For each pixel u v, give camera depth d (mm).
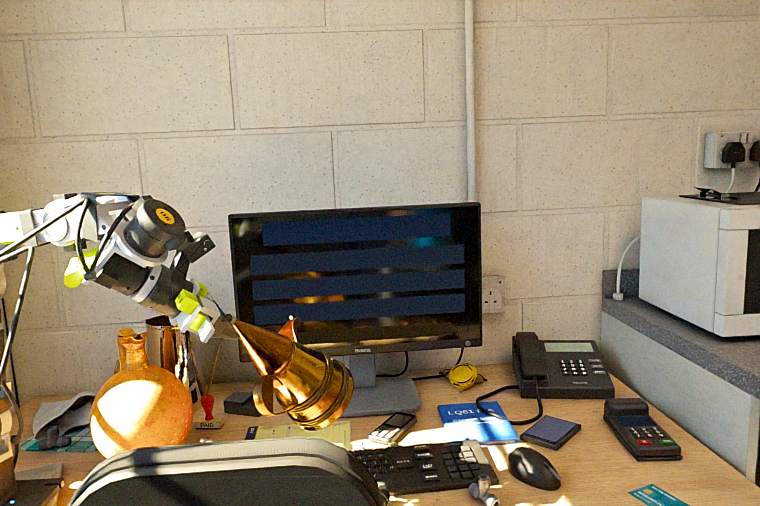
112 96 1372
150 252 762
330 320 1308
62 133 1376
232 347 1491
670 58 1464
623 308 1436
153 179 1410
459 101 1439
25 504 951
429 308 1322
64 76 1357
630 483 982
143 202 755
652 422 1134
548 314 1546
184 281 833
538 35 1428
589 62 1449
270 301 1291
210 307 823
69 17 1337
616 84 1463
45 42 1342
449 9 1403
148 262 763
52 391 1473
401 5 1392
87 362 1468
